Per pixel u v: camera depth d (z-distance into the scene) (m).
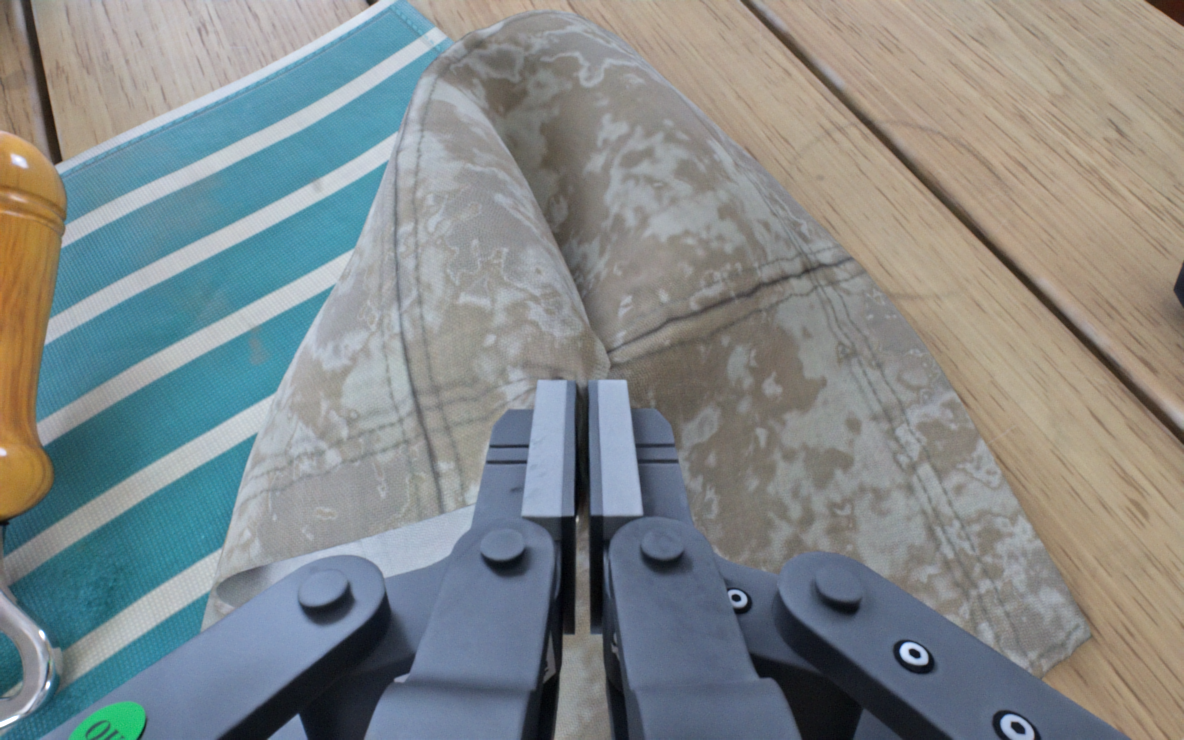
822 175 0.216
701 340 0.148
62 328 0.201
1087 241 0.201
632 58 0.201
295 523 0.139
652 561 0.070
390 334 0.133
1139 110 0.223
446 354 0.125
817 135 0.224
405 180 0.144
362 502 0.133
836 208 0.210
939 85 0.232
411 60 0.247
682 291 0.151
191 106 0.241
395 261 0.137
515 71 0.196
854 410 0.175
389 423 0.132
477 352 0.122
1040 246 0.201
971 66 0.236
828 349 0.179
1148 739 0.143
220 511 0.173
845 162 0.218
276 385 0.189
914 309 0.193
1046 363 0.183
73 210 0.221
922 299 0.194
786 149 0.222
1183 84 0.228
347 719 0.067
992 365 0.184
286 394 0.155
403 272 0.135
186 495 0.175
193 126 0.236
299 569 0.070
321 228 0.214
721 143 0.197
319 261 0.208
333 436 0.138
